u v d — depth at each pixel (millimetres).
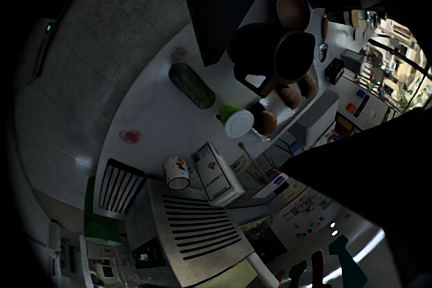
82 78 387
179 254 213
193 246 271
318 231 4477
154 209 276
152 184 341
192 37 217
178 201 386
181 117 333
